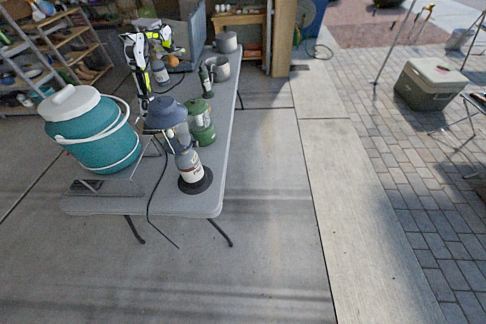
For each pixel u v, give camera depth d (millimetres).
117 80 3240
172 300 1238
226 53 1817
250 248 1406
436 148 1877
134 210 841
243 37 3164
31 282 1361
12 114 2668
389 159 1829
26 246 1529
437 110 2199
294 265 1318
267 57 2797
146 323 1173
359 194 1620
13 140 2399
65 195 907
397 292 1187
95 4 4903
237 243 1435
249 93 2714
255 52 2959
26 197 1832
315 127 2179
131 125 1223
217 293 1246
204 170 903
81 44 3254
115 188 920
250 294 1231
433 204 1523
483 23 2546
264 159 1931
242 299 1217
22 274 1399
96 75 3208
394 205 1539
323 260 1325
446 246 1331
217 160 989
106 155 711
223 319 1161
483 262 1256
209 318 1168
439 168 1728
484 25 2506
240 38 3177
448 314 1109
